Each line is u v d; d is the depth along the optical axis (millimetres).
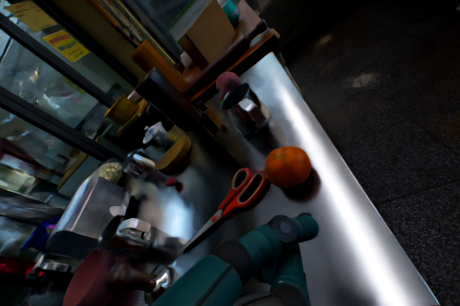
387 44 1415
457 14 1196
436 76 1067
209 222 332
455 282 647
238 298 64
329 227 219
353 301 173
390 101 1150
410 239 770
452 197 765
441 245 713
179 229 386
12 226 1799
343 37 1796
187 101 363
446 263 682
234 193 330
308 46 2100
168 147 682
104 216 501
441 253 702
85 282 447
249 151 386
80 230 436
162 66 813
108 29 1844
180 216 408
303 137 318
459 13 1190
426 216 779
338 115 1330
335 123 1308
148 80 310
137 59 776
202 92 764
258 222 281
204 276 64
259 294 66
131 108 1024
